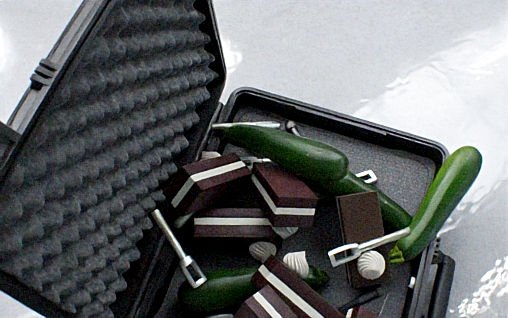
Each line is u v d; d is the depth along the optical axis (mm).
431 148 813
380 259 686
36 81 424
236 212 733
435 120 942
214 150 803
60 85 435
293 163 721
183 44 669
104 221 582
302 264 664
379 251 704
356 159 832
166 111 687
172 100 714
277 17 1047
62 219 496
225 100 957
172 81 682
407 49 1014
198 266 690
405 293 735
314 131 854
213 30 740
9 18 1049
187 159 769
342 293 736
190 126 757
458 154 734
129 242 654
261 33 1028
